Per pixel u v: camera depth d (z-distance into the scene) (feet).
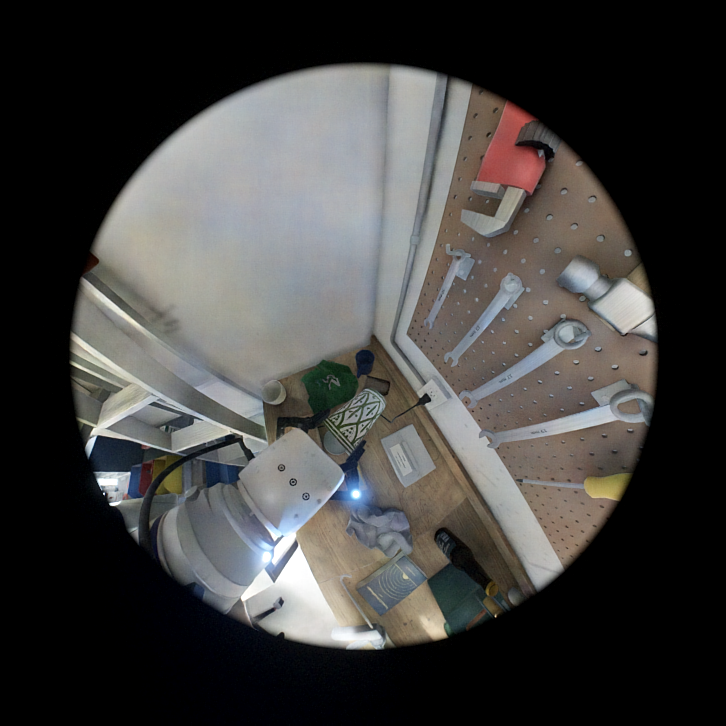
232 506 0.178
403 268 0.977
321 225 0.778
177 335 0.699
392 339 1.536
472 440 0.868
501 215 0.215
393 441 1.246
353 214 0.794
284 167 0.384
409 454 1.131
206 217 0.372
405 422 1.540
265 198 0.478
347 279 1.267
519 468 0.447
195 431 0.918
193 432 0.905
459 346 0.634
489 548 0.523
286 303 1.156
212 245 0.503
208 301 0.728
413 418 1.566
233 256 0.636
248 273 0.783
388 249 1.019
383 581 0.459
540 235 0.193
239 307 0.928
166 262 0.370
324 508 0.957
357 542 0.749
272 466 0.349
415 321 1.063
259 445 1.596
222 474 1.677
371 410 0.766
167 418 1.115
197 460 1.649
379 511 0.856
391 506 0.981
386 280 1.262
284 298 1.108
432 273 0.714
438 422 1.289
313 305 1.324
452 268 0.499
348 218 0.807
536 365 0.305
